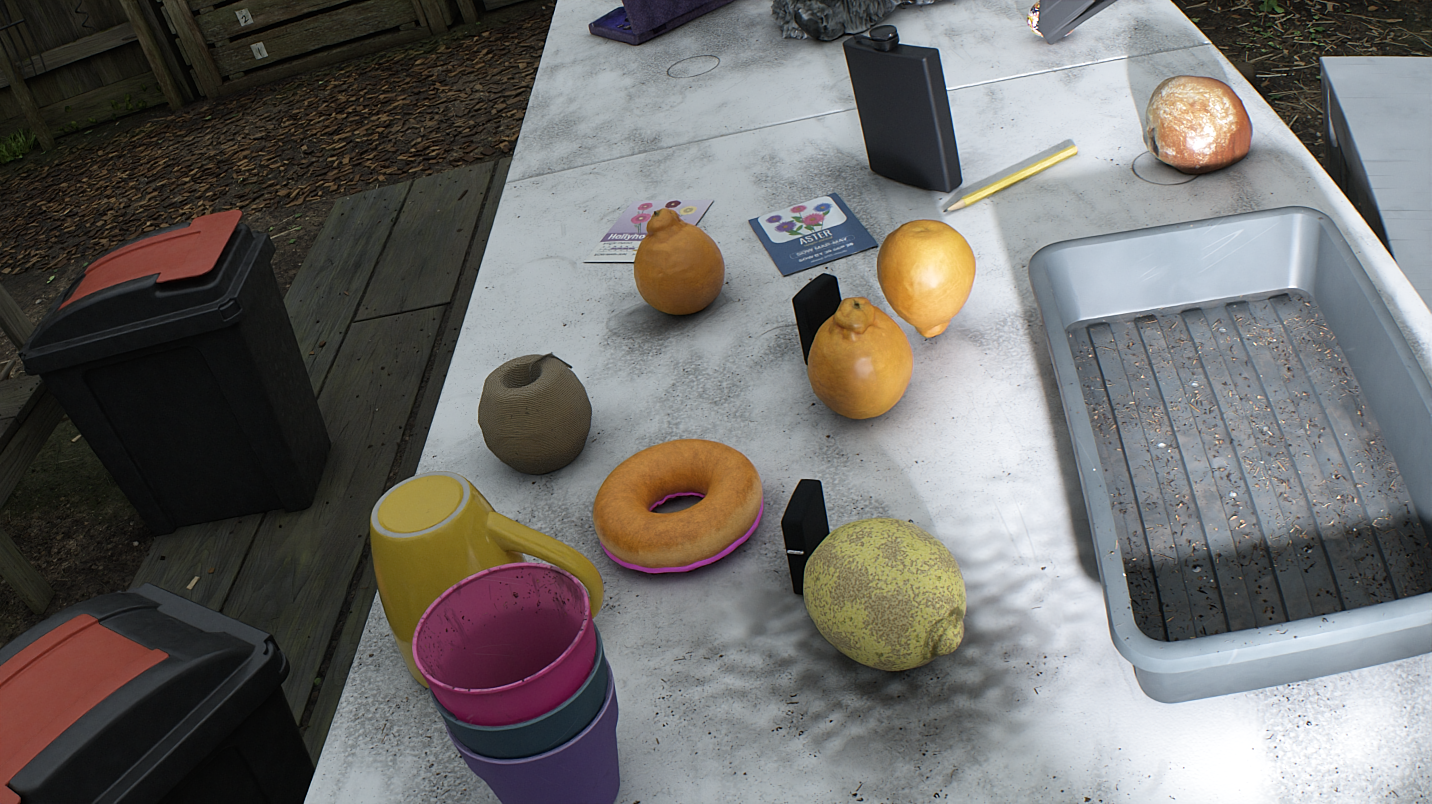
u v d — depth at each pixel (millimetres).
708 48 1380
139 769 1220
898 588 554
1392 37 1959
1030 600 580
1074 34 1059
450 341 2602
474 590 609
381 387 2560
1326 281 602
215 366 2152
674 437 831
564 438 831
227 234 2162
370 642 788
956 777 519
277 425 2210
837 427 765
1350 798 381
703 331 919
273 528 2297
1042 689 532
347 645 1951
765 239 986
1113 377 672
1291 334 613
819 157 1065
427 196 3269
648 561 714
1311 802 394
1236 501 549
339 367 2696
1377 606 395
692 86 1305
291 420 2268
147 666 1270
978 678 559
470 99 3766
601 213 1143
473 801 645
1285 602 480
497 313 1067
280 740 1341
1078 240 716
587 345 969
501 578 606
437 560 677
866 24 1253
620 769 621
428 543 676
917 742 547
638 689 662
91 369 2236
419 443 2337
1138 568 555
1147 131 842
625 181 1178
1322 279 609
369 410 2505
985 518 642
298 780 1371
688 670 657
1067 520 609
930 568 554
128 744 1220
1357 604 449
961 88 1068
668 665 667
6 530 2672
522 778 566
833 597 581
